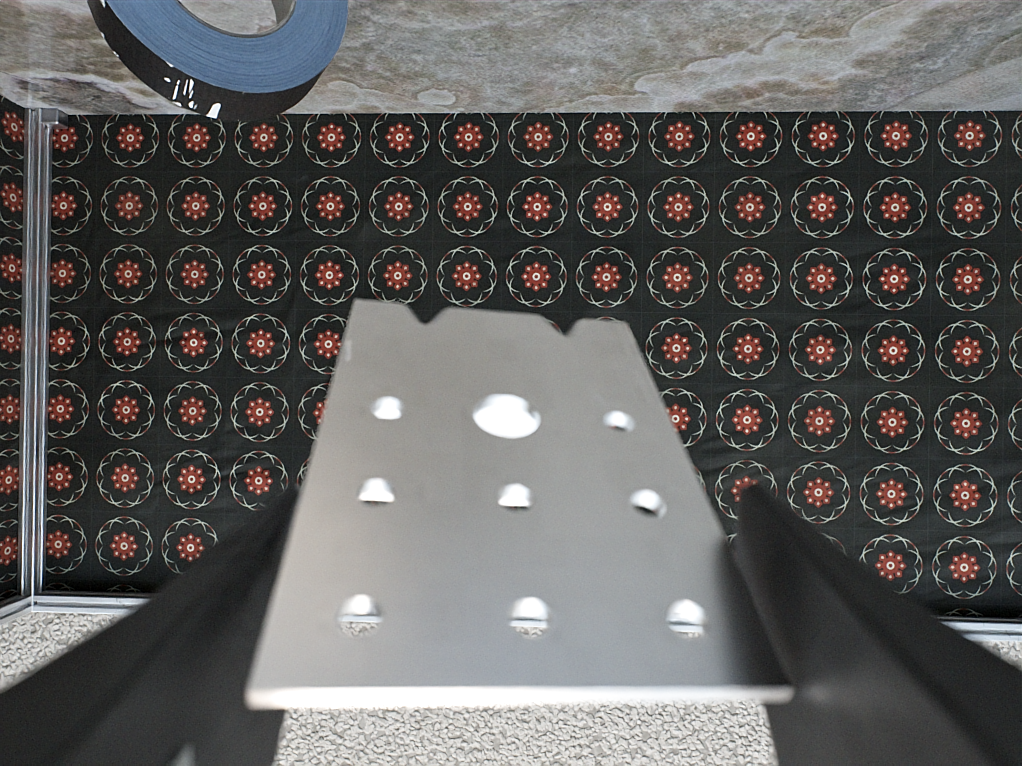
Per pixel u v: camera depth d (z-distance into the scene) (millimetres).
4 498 725
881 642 58
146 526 757
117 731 52
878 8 528
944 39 573
